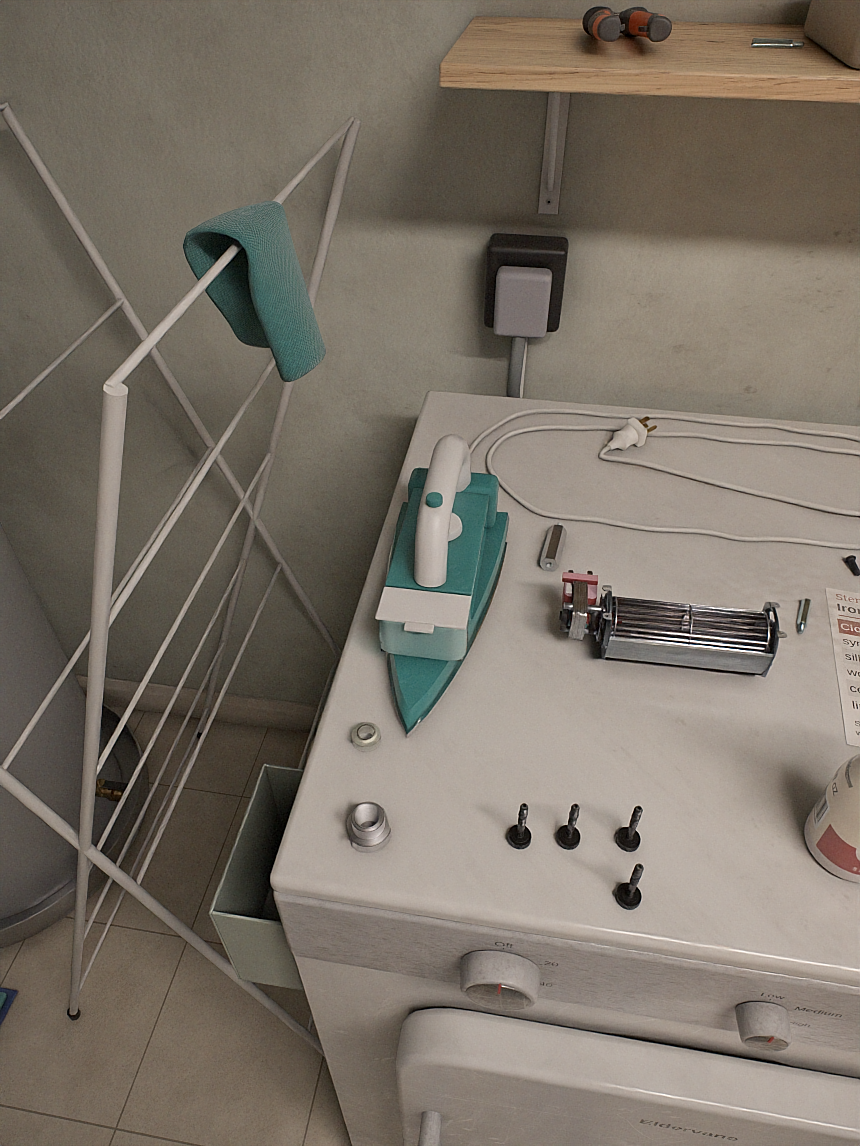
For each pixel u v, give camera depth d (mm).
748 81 642
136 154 1005
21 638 1274
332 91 920
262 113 948
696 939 526
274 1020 1380
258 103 941
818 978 519
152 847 988
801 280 979
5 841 1381
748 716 660
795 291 989
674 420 995
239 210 618
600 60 676
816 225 934
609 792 607
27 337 1221
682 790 608
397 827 586
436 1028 655
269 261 617
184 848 1615
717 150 897
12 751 817
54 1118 1274
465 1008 676
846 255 951
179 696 1810
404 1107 750
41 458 1389
